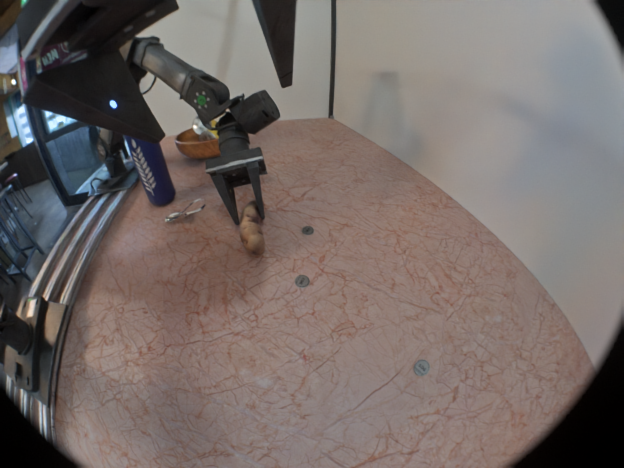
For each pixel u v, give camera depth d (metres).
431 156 0.489
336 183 0.499
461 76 0.329
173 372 0.147
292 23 0.068
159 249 0.312
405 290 0.247
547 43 0.099
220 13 0.665
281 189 0.479
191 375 0.149
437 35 0.345
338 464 0.065
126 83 0.088
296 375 0.162
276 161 0.609
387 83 0.599
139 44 0.259
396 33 0.478
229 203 0.330
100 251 0.285
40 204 1.481
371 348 0.184
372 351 0.180
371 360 0.171
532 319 0.133
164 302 0.227
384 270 0.282
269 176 0.532
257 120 0.332
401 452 0.063
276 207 0.421
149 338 0.176
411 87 0.501
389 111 0.628
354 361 0.172
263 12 0.059
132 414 0.080
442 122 0.426
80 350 0.118
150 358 0.153
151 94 0.774
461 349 0.151
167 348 0.171
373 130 0.745
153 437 0.064
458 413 0.080
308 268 0.293
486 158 0.320
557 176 0.157
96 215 0.365
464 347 0.152
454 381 0.119
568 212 0.134
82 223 0.345
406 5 0.389
